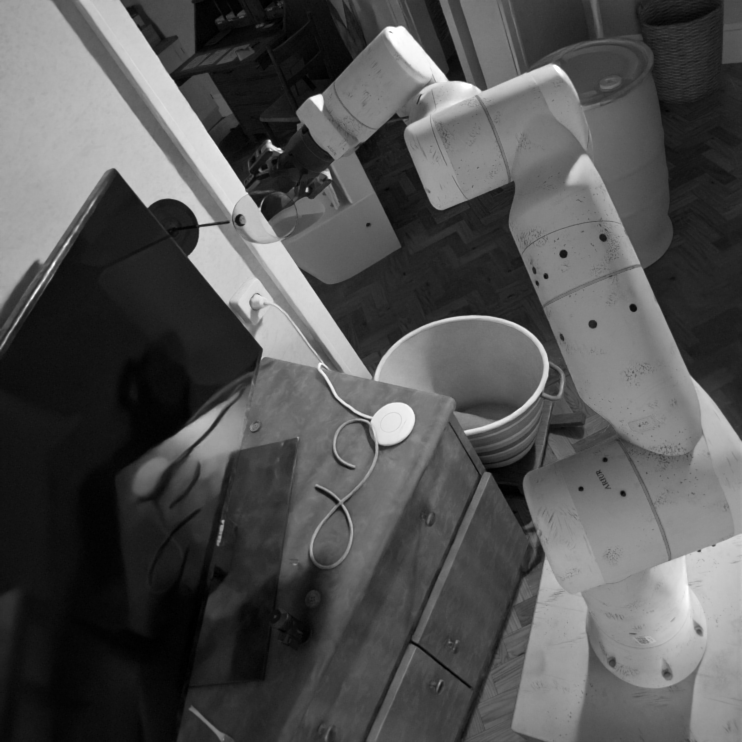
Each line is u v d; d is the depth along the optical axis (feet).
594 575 1.728
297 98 11.789
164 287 3.629
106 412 2.938
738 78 9.580
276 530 3.686
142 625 2.790
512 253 8.693
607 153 6.395
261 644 3.211
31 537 2.378
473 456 4.436
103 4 3.596
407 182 11.064
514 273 8.396
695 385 1.828
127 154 3.893
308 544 3.582
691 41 8.815
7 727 2.077
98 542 2.684
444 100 2.301
